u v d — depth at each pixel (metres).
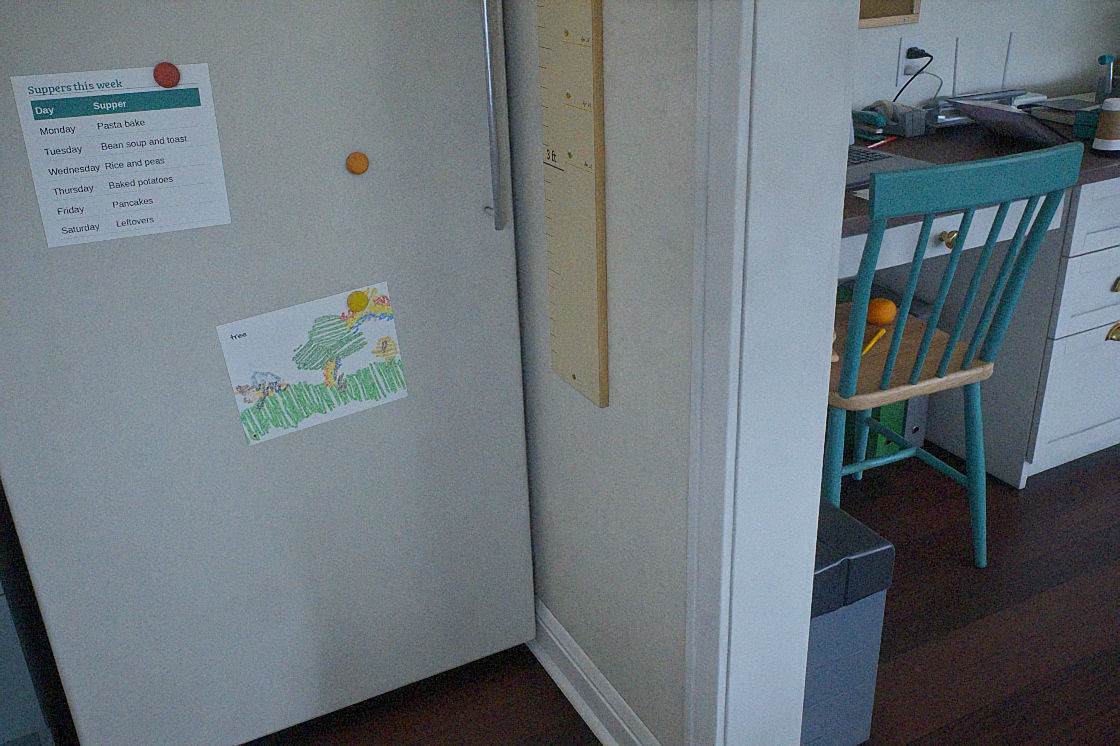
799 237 1.086
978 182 1.562
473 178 1.466
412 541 1.639
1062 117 2.355
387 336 1.490
